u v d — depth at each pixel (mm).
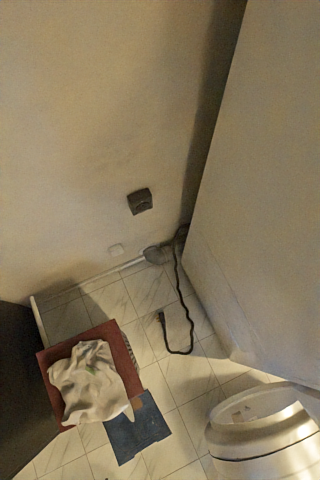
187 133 983
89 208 1156
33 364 1697
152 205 1273
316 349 743
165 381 1894
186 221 1813
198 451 1772
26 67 561
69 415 1215
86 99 686
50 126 713
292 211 599
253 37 497
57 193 974
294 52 430
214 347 1959
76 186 985
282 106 500
